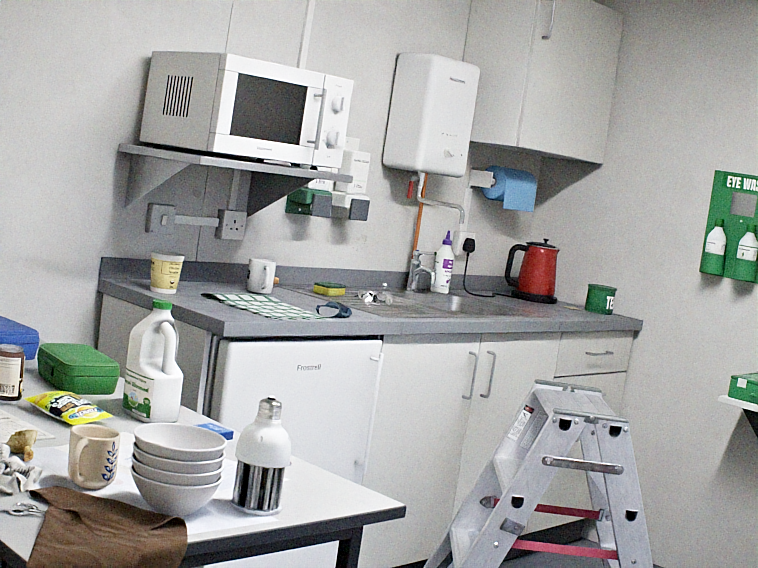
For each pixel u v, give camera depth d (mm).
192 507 1652
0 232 2764
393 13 3671
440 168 3696
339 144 3063
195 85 2815
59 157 2855
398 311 3302
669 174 4011
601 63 4068
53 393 2122
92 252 2985
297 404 2843
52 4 2750
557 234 4358
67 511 1565
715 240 3776
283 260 3510
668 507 3962
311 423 2893
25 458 1779
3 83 2692
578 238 4288
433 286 3934
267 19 3286
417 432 3239
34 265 2856
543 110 3849
